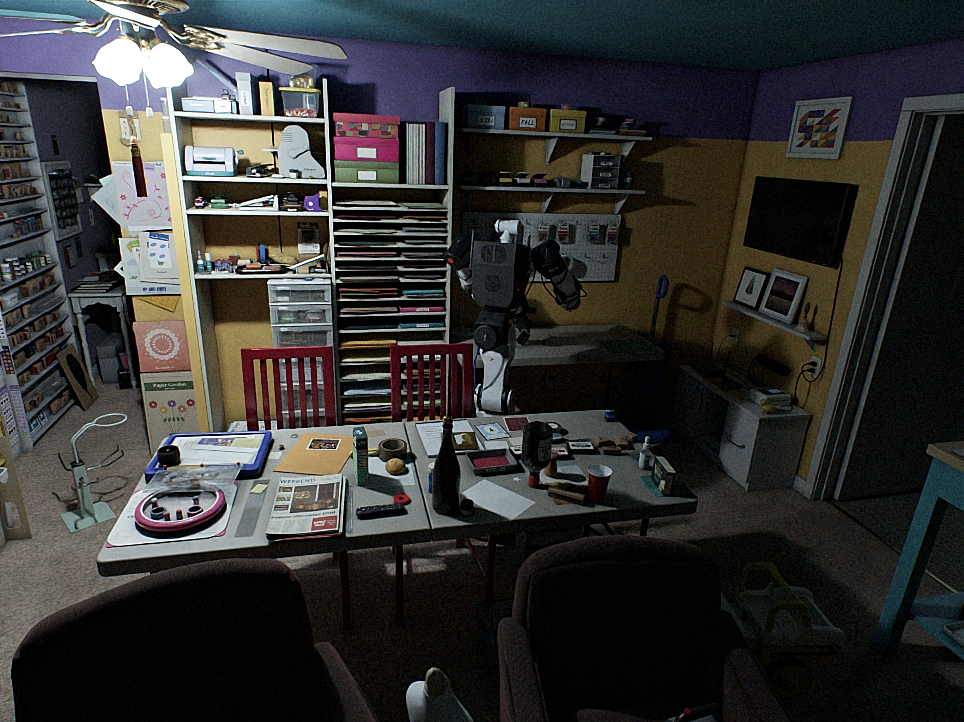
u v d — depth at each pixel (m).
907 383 3.260
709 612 1.701
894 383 3.234
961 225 2.987
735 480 3.622
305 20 2.727
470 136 3.429
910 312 3.098
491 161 3.534
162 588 1.269
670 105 3.659
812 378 3.404
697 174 3.851
